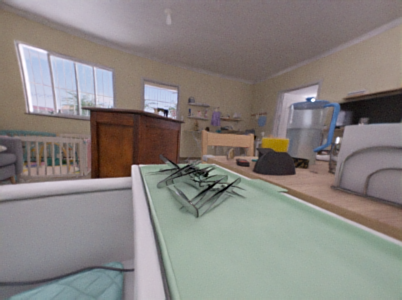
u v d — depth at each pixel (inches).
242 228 6.62
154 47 141.88
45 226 11.81
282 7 95.96
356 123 118.20
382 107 109.57
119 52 149.42
